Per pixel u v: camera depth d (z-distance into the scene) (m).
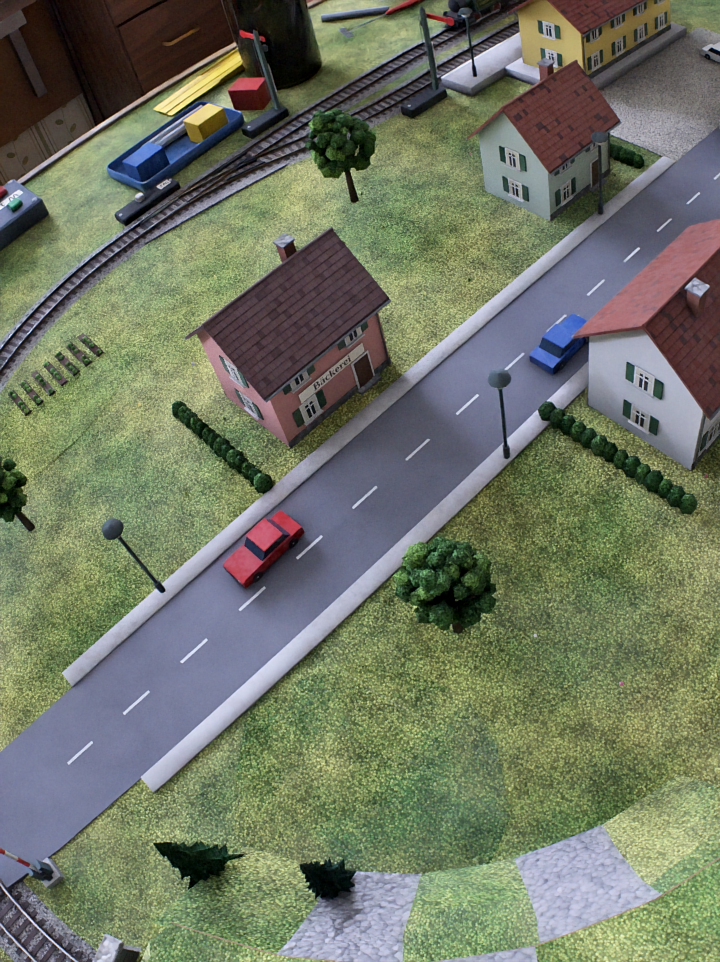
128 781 0.431
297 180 0.711
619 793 0.381
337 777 0.414
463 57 0.790
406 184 0.678
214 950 0.306
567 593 0.448
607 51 0.707
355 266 0.511
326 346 0.501
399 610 0.462
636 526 0.462
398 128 0.731
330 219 0.669
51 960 0.374
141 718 0.452
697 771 0.378
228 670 0.460
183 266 0.672
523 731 0.410
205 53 1.967
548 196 0.601
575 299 0.568
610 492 0.478
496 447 0.510
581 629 0.435
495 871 0.363
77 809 0.426
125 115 0.859
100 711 0.458
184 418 0.561
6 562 0.534
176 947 0.306
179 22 1.859
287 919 0.341
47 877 0.395
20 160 2.228
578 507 0.477
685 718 0.395
